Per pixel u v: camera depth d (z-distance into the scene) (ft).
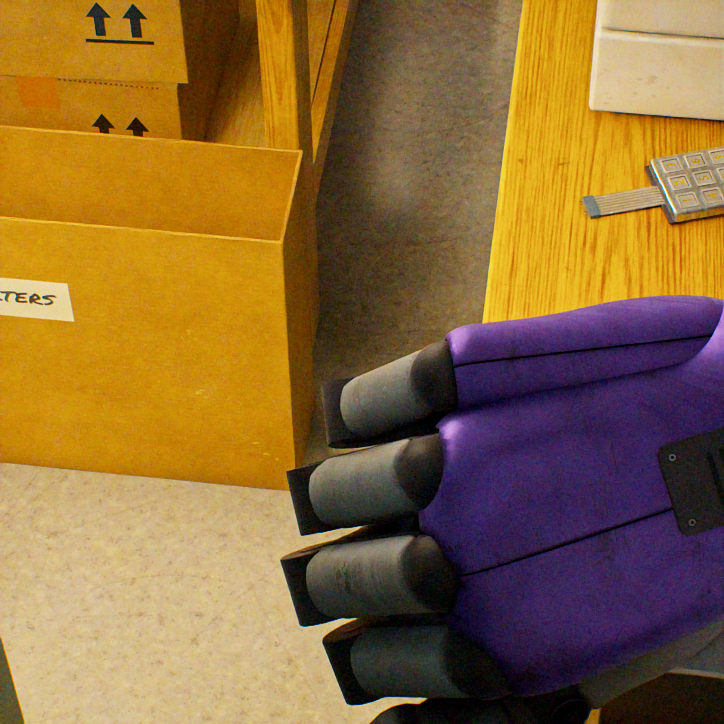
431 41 9.296
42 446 7.536
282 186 6.931
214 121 8.164
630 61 4.318
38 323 6.982
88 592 7.250
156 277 6.714
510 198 4.293
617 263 4.160
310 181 7.441
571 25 4.678
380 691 2.482
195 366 7.048
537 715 2.423
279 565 7.320
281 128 6.985
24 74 7.538
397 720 2.455
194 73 7.765
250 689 6.970
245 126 8.142
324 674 7.007
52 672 7.025
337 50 8.456
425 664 2.371
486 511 2.272
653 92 4.376
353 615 2.473
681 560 2.296
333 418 2.505
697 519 2.290
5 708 3.730
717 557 2.300
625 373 2.327
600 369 2.322
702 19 4.205
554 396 2.310
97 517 7.476
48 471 7.624
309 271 7.663
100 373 7.150
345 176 8.695
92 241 6.619
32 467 7.638
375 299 8.205
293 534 7.413
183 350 6.989
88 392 7.244
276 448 7.350
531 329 2.334
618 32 4.279
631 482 2.286
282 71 6.781
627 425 2.290
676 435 2.295
